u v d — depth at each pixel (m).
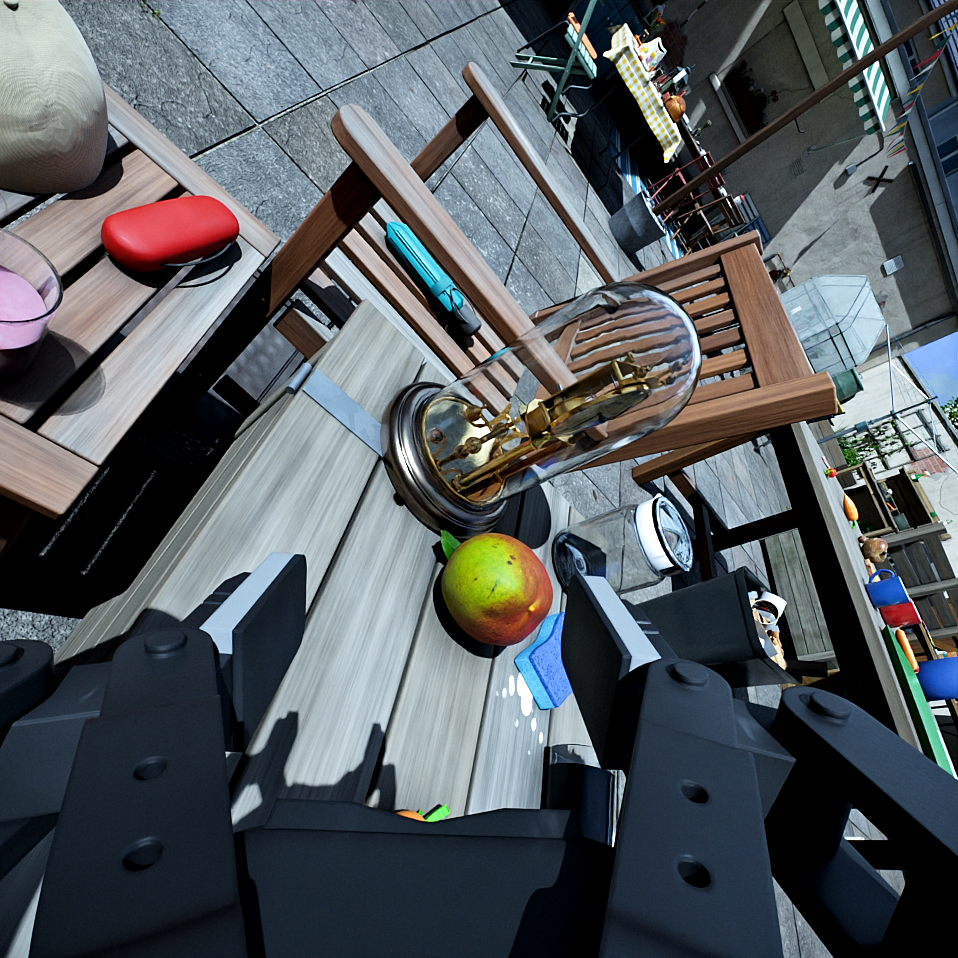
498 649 0.560
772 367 0.712
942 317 8.385
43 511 0.395
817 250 8.095
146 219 0.503
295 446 0.460
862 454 8.382
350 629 0.433
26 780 0.063
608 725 0.087
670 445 0.728
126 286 0.503
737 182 7.655
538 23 5.548
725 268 0.998
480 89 0.949
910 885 0.054
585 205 3.980
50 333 0.436
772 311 0.813
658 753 0.053
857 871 0.069
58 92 0.437
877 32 6.213
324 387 0.509
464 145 2.537
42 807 0.065
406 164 0.604
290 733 0.365
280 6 1.746
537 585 0.455
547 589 0.479
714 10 6.383
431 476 0.529
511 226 2.593
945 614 4.987
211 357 0.818
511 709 0.540
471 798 0.461
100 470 0.823
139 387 0.476
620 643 0.088
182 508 0.676
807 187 7.527
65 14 0.446
